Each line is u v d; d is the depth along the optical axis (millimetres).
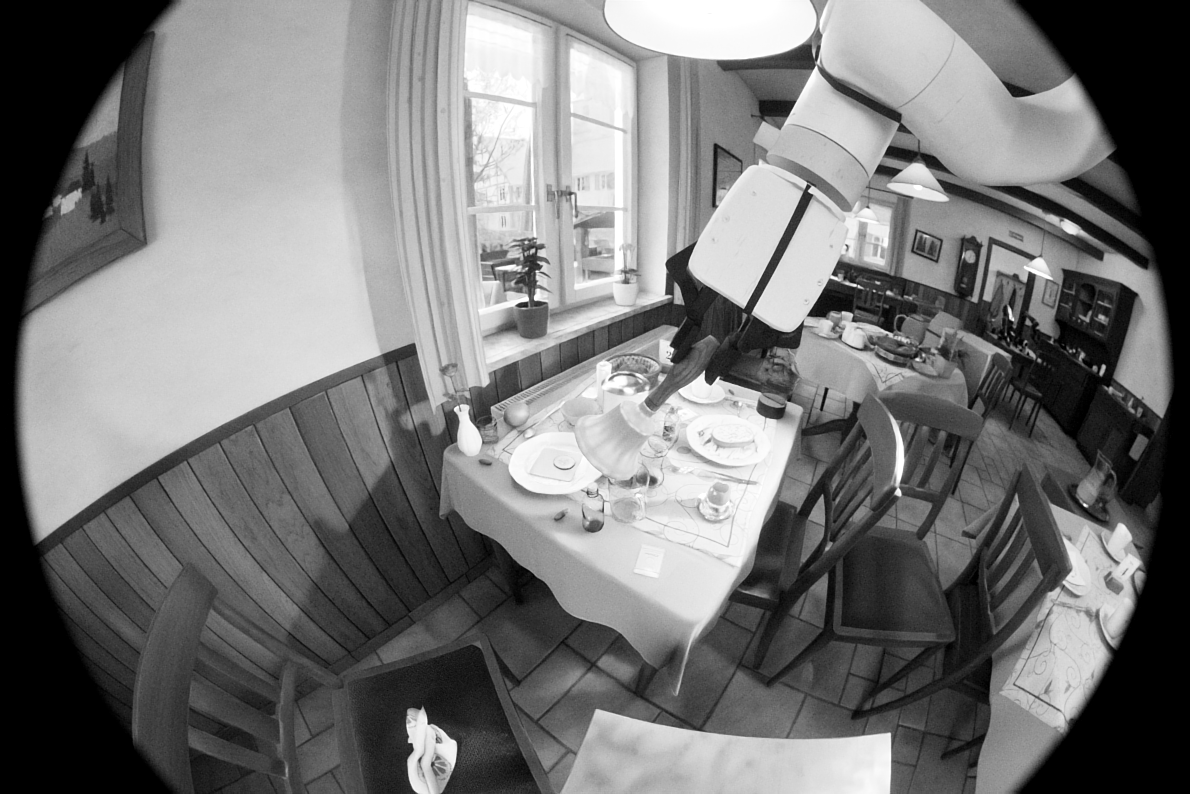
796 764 208
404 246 631
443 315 775
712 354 290
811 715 670
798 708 707
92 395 172
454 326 777
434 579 1067
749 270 223
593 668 935
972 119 64
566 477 705
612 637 1039
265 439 547
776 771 208
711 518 603
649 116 1360
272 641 357
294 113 369
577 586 565
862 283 3136
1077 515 331
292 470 614
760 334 251
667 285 1744
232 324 438
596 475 695
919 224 3374
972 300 3157
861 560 733
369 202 596
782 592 722
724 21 424
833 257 198
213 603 272
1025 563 287
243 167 341
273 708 527
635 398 800
